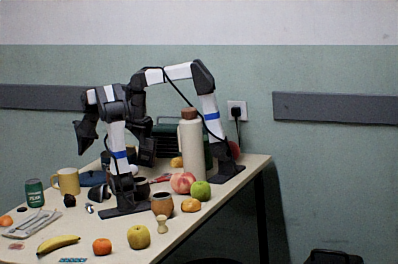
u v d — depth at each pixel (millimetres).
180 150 3270
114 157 2927
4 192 4252
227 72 3484
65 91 3861
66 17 3757
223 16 3415
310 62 3309
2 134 4138
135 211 2988
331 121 3327
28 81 3964
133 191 2985
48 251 2723
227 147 3251
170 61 3589
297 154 3458
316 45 3276
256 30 3369
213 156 3236
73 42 3781
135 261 2605
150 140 3263
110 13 3648
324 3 3211
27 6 3833
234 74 3473
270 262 3678
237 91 3491
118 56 3698
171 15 3519
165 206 2886
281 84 3393
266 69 3402
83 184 3302
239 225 3690
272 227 3618
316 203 3489
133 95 3222
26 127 4056
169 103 3656
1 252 2766
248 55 3418
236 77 3473
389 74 3183
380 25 3141
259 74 3423
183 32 3518
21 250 2767
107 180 3232
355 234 3453
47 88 3902
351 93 3259
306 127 3403
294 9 3271
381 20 3134
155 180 3281
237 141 3564
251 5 3346
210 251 3801
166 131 3507
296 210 3541
